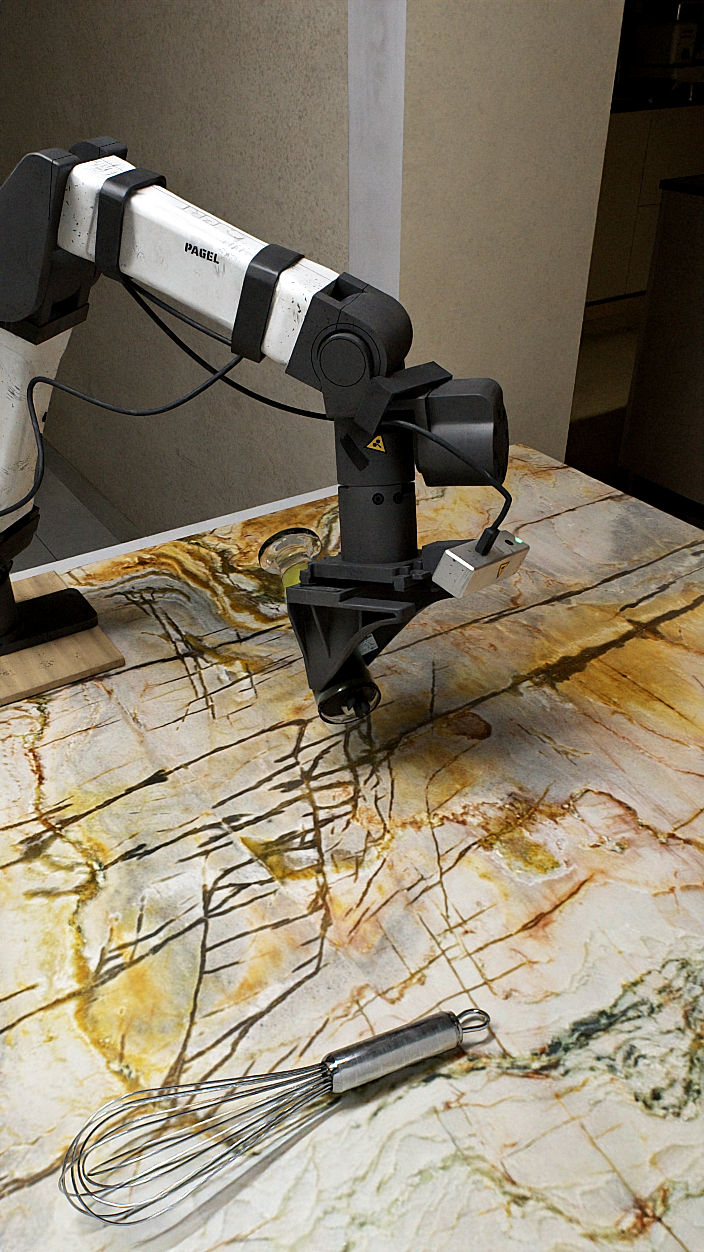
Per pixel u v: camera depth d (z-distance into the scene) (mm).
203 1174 526
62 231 657
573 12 1241
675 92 4430
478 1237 500
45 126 2201
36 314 696
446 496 1231
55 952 647
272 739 830
